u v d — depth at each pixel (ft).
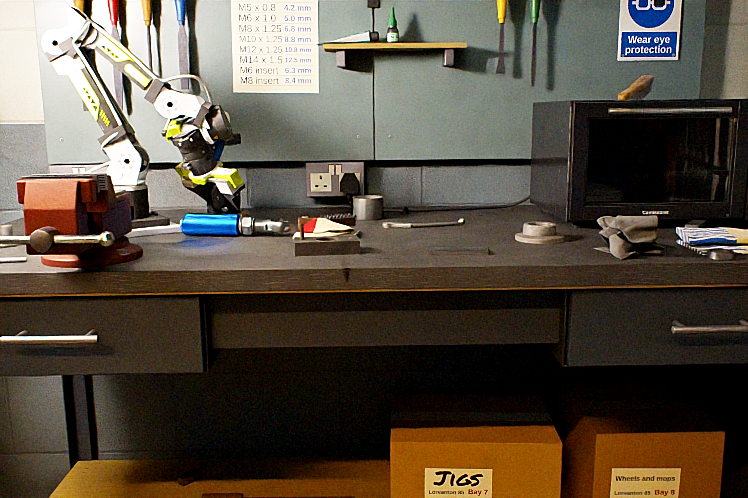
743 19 5.966
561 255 4.009
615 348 3.912
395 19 5.658
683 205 4.797
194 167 4.910
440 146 5.992
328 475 6.123
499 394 6.525
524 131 5.983
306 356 6.421
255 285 3.746
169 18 5.761
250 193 6.145
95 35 4.644
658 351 3.920
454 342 4.041
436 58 5.861
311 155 5.983
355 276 3.748
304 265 3.815
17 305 3.799
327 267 3.761
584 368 6.496
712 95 6.075
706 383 6.547
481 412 5.768
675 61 5.905
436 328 4.024
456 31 5.825
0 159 6.049
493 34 5.835
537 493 5.299
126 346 3.852
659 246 3.920
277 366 6.433
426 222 5.239
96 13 5.742
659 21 5.832
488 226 5.032
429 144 5.987
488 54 5.863
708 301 3.874
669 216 4.808
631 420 5.286
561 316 3.995
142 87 4.715
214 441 6.551
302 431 6.551
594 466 5.133
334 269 3.739
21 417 6.470
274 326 4.002
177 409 6.487
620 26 5.833
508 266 3.755
